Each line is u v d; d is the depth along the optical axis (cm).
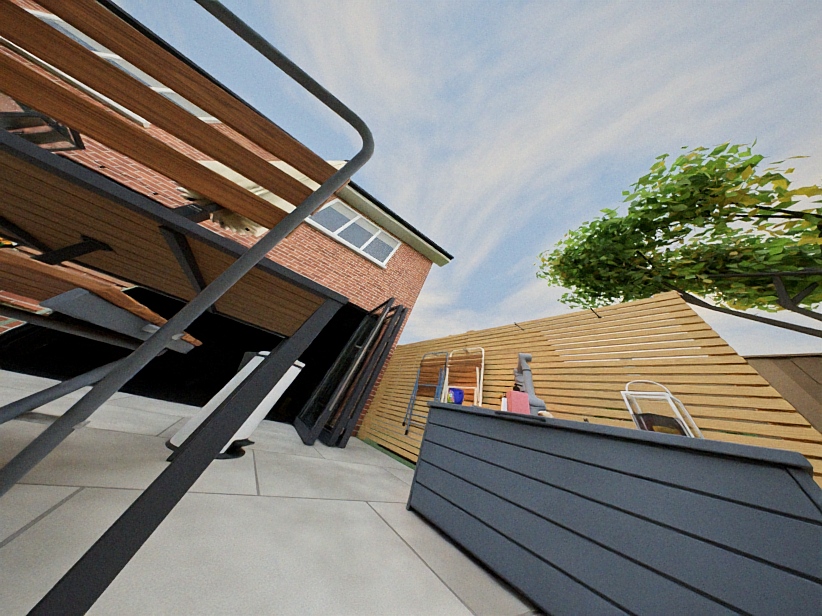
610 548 47.8
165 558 39.2
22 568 31.8
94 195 42.8
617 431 58.5
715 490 43.8
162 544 41.9
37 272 13.7
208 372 327.2
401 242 490.1
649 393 76.1
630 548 45.9
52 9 20.2
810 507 36.8
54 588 21.9
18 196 50.3
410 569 53.1
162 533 44.5
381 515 76.7
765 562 36.4
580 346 135.9
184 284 80.3
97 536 40.0
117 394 151.3
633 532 47.0
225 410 35.4
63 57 20.4
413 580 49.7
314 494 79.2
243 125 26.2
